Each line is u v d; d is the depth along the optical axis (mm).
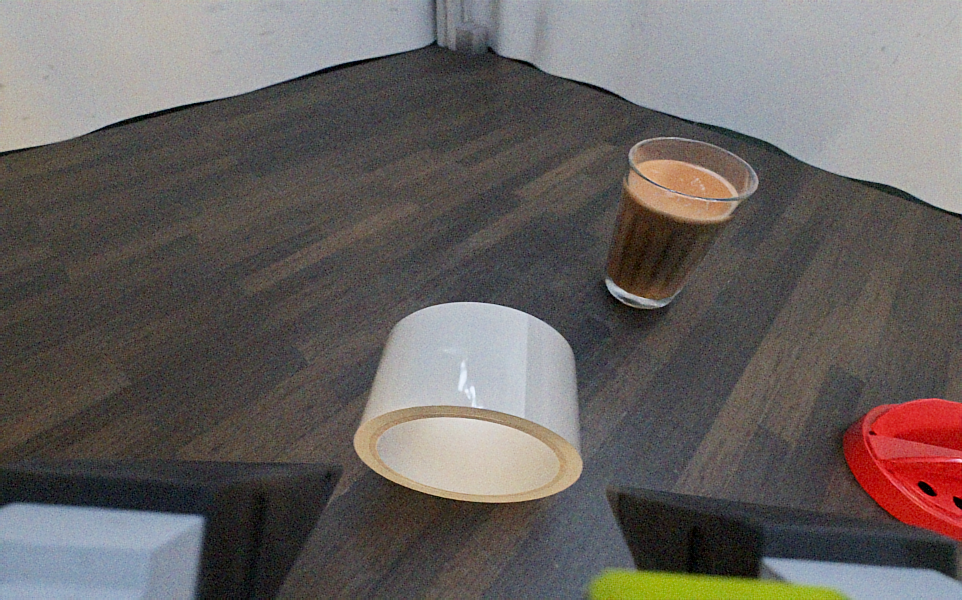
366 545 193
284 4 518
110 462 58
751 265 343
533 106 541
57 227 335
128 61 444
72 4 395
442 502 207
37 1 376
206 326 275
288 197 378
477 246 343
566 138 484
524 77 611
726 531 59
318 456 220
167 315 279
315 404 240
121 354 257
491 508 206
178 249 324
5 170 387
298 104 513
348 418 235
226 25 480
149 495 51
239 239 336
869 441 219
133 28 433
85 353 256
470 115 514
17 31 372
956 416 214
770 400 256
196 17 458
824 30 420
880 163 434
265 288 300
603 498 212
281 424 231
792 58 447
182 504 51
